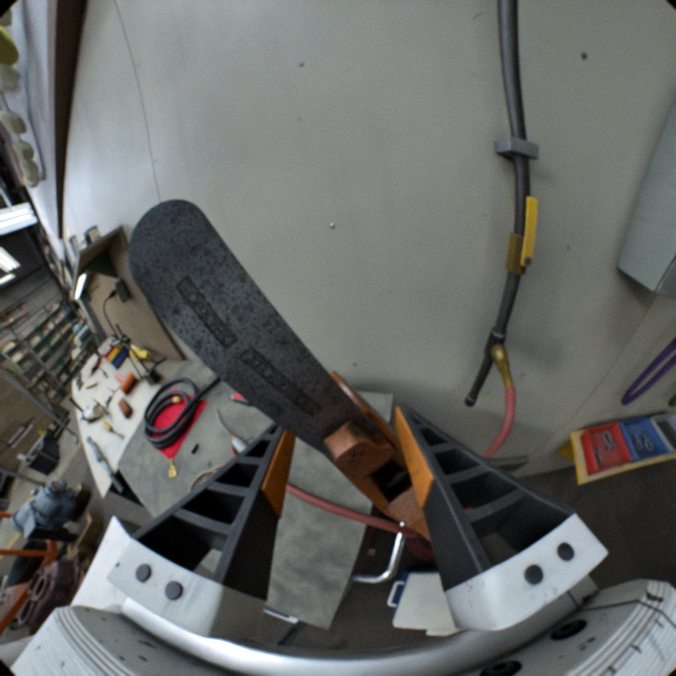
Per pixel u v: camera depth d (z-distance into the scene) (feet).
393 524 0.805
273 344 0.190
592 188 0.321
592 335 0.791
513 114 0.275
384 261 1.062
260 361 0.191
